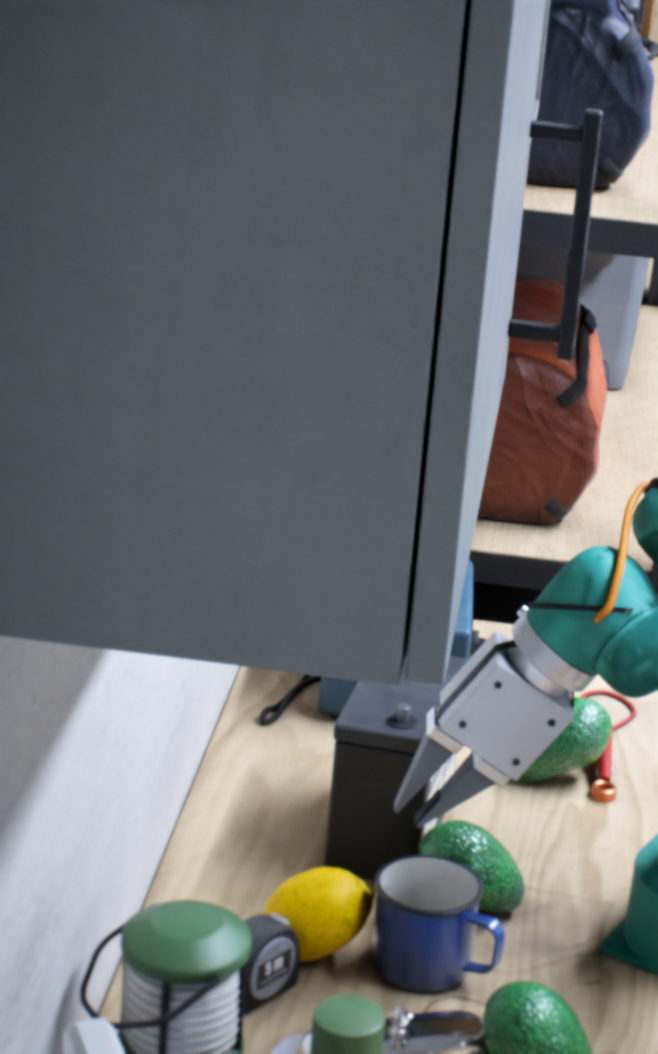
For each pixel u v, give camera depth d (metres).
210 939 1.518
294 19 0.863
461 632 2.146
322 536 0.936
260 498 0.932
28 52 0.875
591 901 1.908
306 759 2.104
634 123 2.467
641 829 2.038
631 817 2.058
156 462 0.930
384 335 0.903
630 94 2.455
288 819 1.992
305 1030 1.685
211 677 2.098
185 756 1.990
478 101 0.869
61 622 0.959
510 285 1.269
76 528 0.944
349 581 0.942
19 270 0.906
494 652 1.686
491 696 1.675
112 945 1.720
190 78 0.874
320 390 0.914
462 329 0.901
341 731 1.860
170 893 1.853
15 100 0.882
